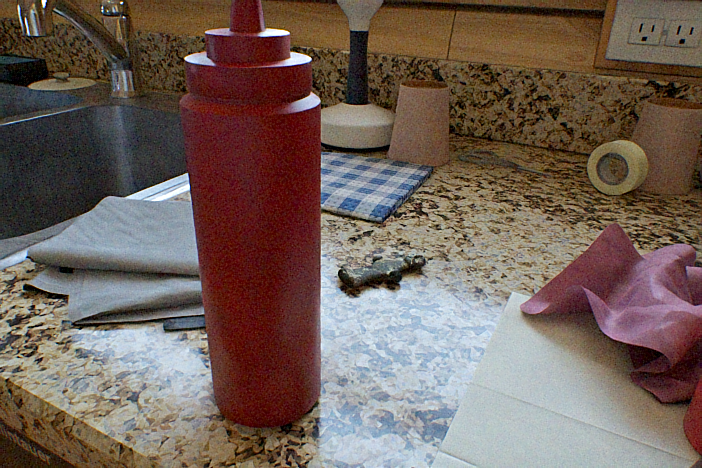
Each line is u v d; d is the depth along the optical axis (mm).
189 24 927
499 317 341
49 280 357
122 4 834
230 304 219
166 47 934
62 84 952
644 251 432
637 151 521
